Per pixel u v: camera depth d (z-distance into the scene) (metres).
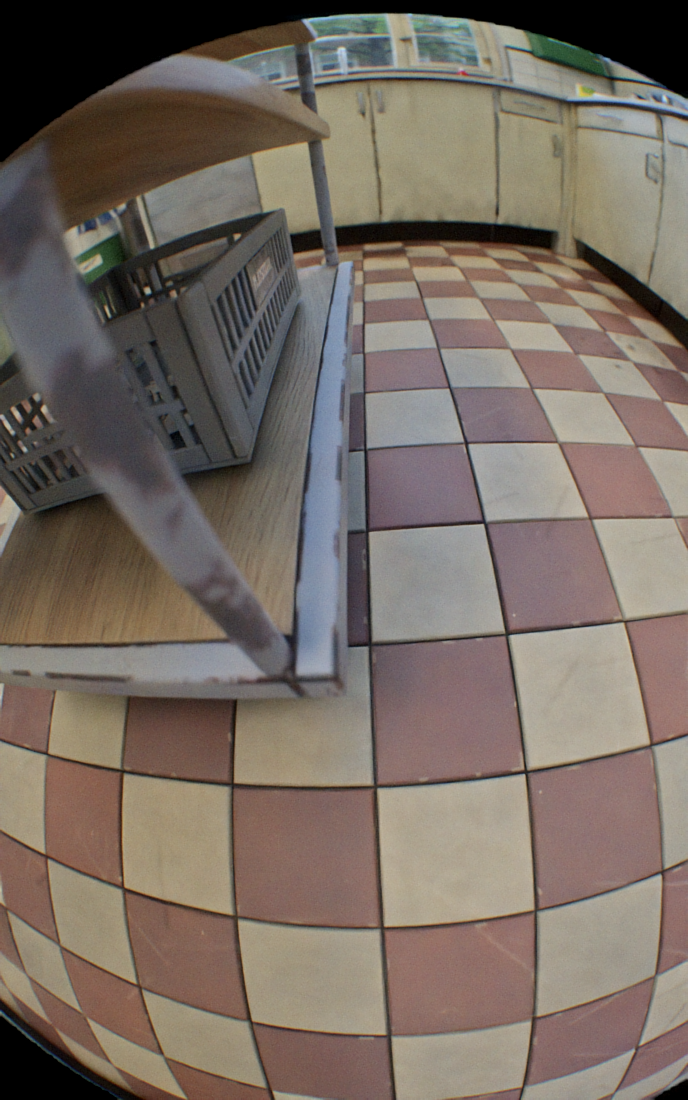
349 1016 0.255
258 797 0.389
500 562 0.508
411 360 0.747
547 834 0.350
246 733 0.424
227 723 0.430
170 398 0.262
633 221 0.702
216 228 0.391
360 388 0.706
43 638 0.275
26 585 0.306
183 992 0.256
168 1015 0.229
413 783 0.398
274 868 0.350
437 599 0.489
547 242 1.231
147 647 0.268
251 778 0.399
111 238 1.140
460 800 0.378
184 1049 0.194
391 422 0.650
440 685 0.439
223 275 0.242
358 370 0.739
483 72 0.574
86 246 1.228
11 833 0.338
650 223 0.633
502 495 0.560
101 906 0.307
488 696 0.428
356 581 0.508
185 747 0.417
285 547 0.298
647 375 0.723
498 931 0.302
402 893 0.333
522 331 0.807
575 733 0.399
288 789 0.394
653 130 0.280
